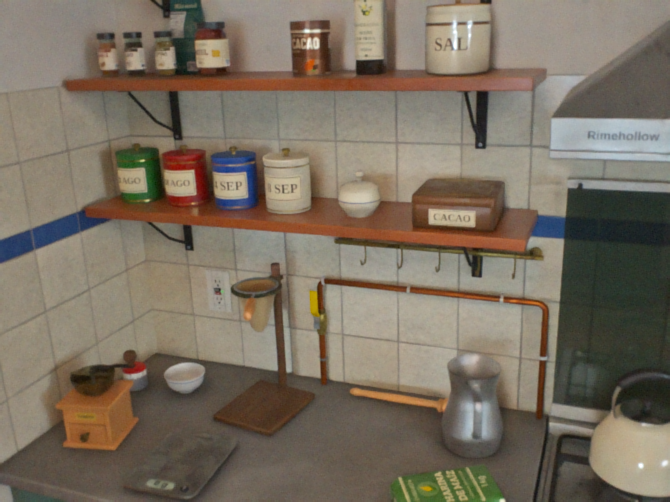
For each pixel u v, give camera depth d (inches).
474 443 58.48
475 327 66.15
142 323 78.51
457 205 54.25
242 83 56.66
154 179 67.37
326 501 54.63
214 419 66.40
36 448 63.02
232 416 65.90
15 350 61.61
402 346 69.63
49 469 59.90
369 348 71.07
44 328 64.63
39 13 61.03
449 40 51.58
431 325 67.76
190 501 55.19
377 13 54.53
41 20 61.31
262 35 65.08
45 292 64.38
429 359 68.96
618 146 39.21
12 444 62.16
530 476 56.75
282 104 66.45
